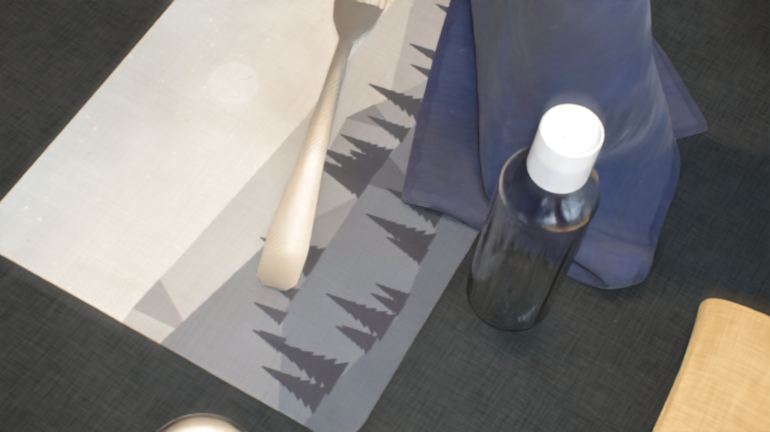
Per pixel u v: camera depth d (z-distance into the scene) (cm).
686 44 61.3
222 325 51.8
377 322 52.4
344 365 51.3
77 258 52.8
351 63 59.0
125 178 54.9
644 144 55.1
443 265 54.0
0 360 50.5
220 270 53.1
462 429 50.5
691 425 48.3
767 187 57.5
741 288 54.8
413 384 51.3
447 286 53.7
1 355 50.6
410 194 55.0
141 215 54.1
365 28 59.3
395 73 58.9
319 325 52.1
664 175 57.1
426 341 52.3
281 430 49.9
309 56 59.0
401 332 52.3
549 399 51.5
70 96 57.0
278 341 51.6
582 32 47.4
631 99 50.6
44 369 50.4
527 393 51.5
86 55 58.2
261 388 50.6
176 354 51.2
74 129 56.0
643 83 50.2
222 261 53.3
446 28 60.2
